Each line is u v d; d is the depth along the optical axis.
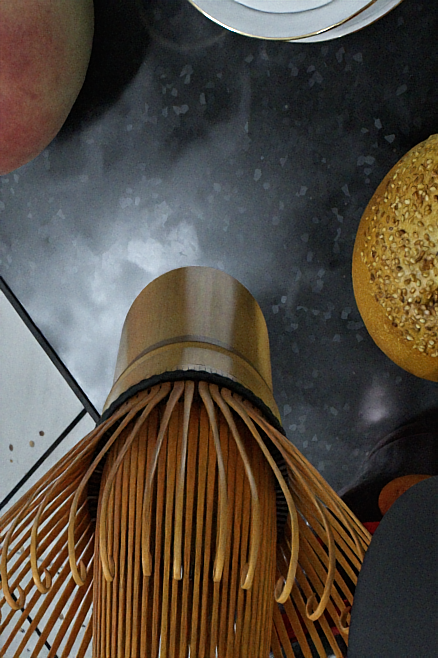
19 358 1.203
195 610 0.121
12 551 0.142
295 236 0.411
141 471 0.144
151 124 0.425
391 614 0.087
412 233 0.359
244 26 0.337
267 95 0.402
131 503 0.140
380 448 0.399
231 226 0.422
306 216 0.407
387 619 0.087
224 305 0.181
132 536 0.135
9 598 0.099
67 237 0.456
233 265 0.426
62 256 0.459
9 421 1.232
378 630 0.087
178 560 0.094
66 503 0.156
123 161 0.435
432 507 0.092
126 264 0.447
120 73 0.426
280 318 0.423
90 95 0.434
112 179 0.439
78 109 0.438
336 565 0.276
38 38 0.374
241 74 0.404
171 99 0.419
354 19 0.359
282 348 0.426
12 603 0.099
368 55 0.382
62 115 0.401
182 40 0.411
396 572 0.089
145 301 0.190
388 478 0.325
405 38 0.375
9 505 1.265
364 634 0.088
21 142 0.395
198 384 0.158
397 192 0.365
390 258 0.367
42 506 0.104
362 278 0.381
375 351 0.409
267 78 0.400
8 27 0.371
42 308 0.471
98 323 0.460
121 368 0.177
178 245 0.434
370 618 0.088
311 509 0.148
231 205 0.419
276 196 0.410
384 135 0.387
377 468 0.350
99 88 0.431
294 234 0.411
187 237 0.431
